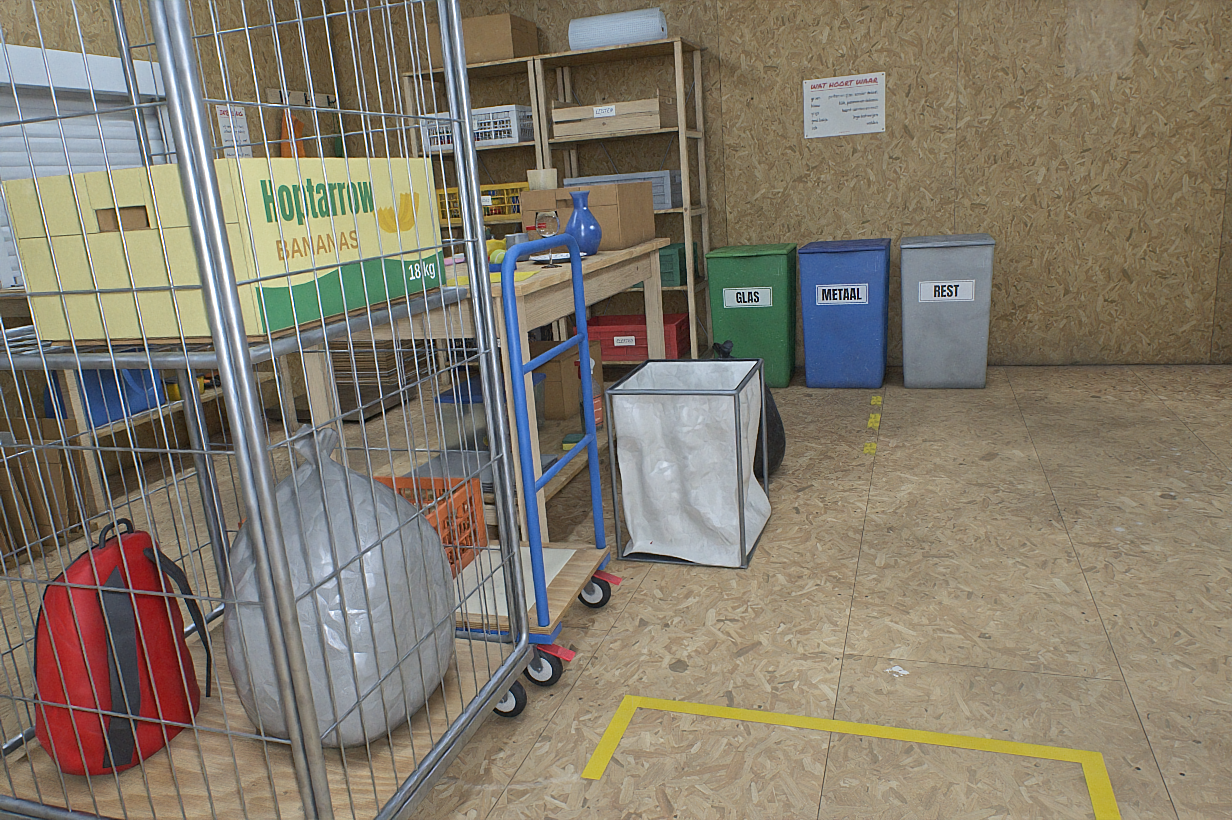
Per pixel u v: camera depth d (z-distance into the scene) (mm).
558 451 3039
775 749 1764
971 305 4240
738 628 2242
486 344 1759
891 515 2878
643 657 2141
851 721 1833
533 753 1811
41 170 3640
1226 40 4082
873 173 4715
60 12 3764
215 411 4615
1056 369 4595
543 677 2035
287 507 1579
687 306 5233
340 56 5522
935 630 2159
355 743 1544
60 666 1377
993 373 4614
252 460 1130
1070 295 4567
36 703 1523
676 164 5034
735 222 5014
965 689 1912
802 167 4821
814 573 2512
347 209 1365
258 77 4890
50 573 2946
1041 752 1693
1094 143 4356
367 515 1557
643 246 3333
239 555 1557
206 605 2613
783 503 3054
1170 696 1833
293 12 5156
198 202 1056
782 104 4769
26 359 1246
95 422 3577
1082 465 3192
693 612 2342
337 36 5493
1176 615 2142
